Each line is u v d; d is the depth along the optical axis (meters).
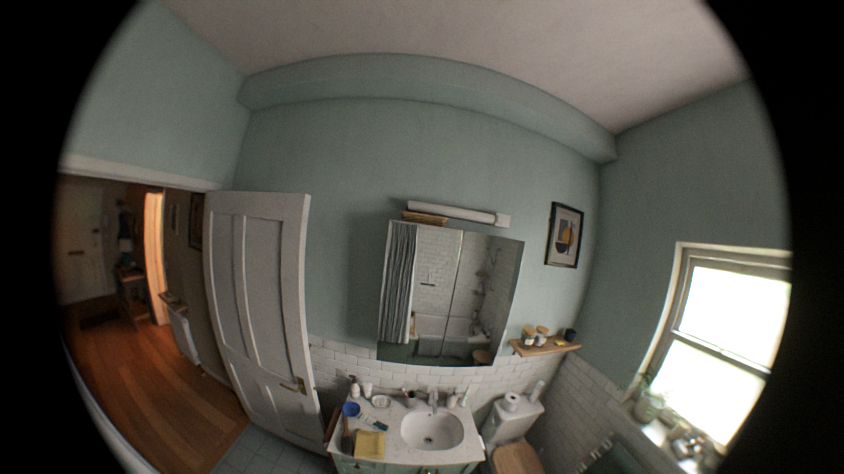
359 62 0.585
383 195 0.812
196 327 0.809
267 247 0.606
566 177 0.842
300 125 0.755
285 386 0.583
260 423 0.699
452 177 0.818
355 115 0.769
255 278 0.616
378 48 0.557
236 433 0.518
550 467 0.522
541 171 0.833
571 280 0.894
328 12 0.320
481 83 0.620
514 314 0.889
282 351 0.644
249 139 0.736
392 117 0.780
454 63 0.605
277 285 0.618
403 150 0.798
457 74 0.612
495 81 0.620
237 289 0.607
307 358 0.647
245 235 0.601
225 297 0.625
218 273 0.615
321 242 0.815
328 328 0.852
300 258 0.605
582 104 0.593
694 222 0.238
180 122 0.283
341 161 0.788
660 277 0.408
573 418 0.621
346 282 0.836
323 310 0.843
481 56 0.547
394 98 0.762
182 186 0.406
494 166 0.821
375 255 0.832
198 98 0.319
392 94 0.729
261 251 0.607
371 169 0.799
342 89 0.676
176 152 0.320
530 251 0.864
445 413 0.800
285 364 0.650
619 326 0.595
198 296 0.792
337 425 0.583
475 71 0.613
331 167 0.788
